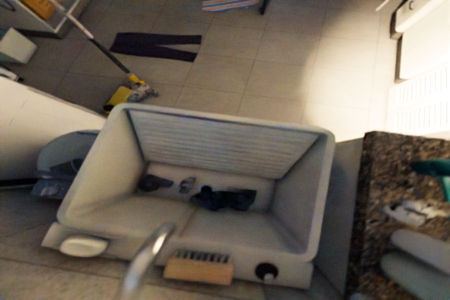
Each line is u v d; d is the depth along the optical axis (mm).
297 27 1498
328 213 376
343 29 1491
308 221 325
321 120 1274
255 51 1435
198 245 303
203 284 270
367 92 1332
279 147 414
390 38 1455
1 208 439
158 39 1454
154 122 399
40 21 1273
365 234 272
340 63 1401
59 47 1452
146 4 1572
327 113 1288
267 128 373
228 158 475
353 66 1393
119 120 380
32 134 590
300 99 1319
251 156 455
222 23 1512
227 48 1443
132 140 448
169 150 482
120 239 306
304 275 291
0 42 1225
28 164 608
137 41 1452
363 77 1367
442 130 900
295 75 1374
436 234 271
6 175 556
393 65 1395
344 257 299
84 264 277
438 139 311
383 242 268
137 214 380
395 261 243
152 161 581
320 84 1352
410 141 310
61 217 316
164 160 526
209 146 446
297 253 304
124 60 1416
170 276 258
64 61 1415
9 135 531
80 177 335
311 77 1368
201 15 1537
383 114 1284
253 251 301
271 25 1505
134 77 1131
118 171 431
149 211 409
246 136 400
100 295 223
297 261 297
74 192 327
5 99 497
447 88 940
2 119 504
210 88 1346
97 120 840
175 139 437
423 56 1133
